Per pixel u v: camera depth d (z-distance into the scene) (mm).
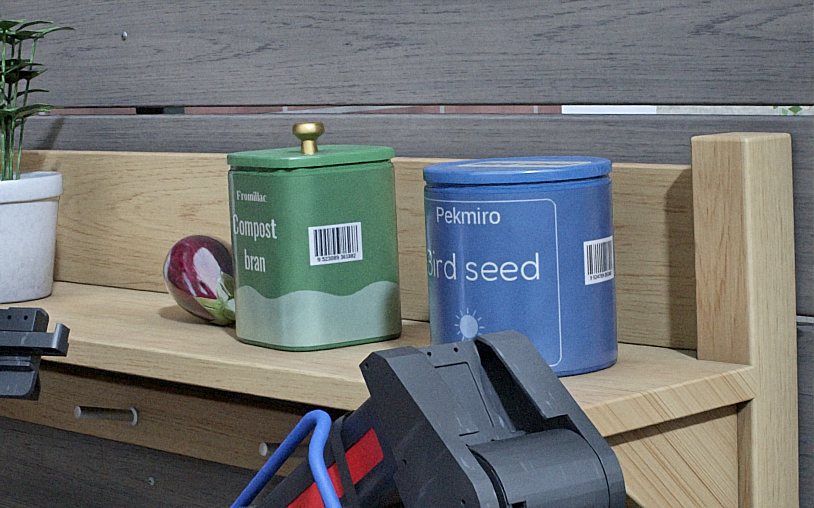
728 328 1198
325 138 1524
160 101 1673
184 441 1641
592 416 1097
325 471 1024
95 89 1741
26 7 1809
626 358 1236
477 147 1407
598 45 1314
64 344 1290
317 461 1025
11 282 1630
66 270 1757
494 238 1172
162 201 1641
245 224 1348
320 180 1313
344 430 1040
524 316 1174
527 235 1169
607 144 1318
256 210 1334
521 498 934
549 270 1172
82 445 1817
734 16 1230
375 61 1474
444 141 1430
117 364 1394
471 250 1179
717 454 1189
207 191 1595
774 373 1201
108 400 1716
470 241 1179
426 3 1428
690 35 1257
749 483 1198
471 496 929
